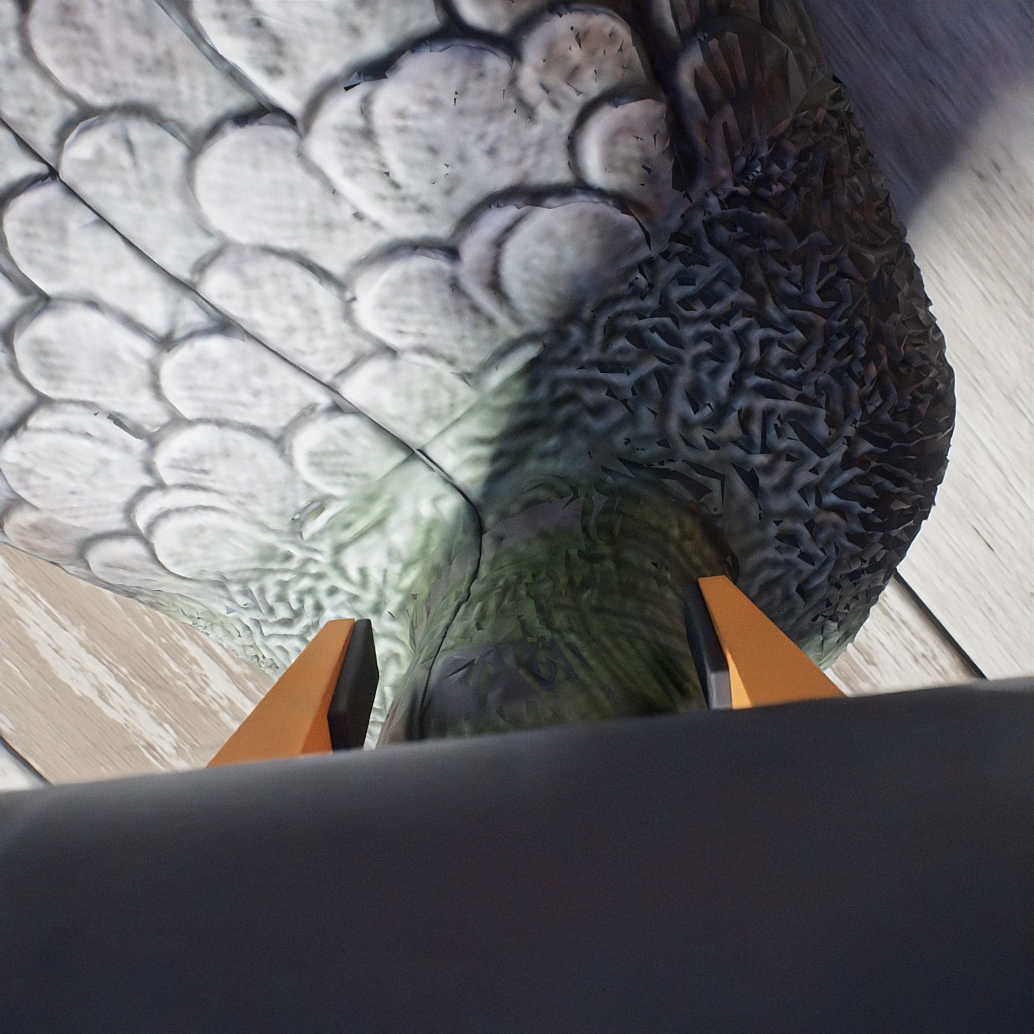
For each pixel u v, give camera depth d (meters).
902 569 0.333
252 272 0.208
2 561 0.370
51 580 0.370
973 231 0.301
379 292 0.212
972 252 0.303
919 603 0.341
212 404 0.223
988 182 0.296
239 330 0.215
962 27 0.286
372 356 0.221
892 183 0.299
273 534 0.243
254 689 0.374
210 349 0.215
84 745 0.389
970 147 0.294
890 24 0.287
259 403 0.223
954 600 0.334
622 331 0.224
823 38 0.290
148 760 0.388
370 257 0.211
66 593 0.371
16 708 0.388
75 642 0.376
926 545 0.330
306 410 0.225
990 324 0.308
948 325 0.309
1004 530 0.326
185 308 0.212
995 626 0.336
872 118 0.295
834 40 0.290
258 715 0.170
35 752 0.393
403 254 0.210
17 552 0.368
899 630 0.340
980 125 0.292
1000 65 0.287
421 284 0.213
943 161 0.296
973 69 0.288
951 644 0.342
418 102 0.198
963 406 0.316
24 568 0.370
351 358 0.220
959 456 0.321
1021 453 0.318
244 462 0.231
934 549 0.330
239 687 0.374
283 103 0.197
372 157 0.201
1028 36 0.284
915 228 0.302
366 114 0.198
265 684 0.373
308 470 0.232
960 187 0.298
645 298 0.222
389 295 0.213
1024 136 0.292
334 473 0.233
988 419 0.316
